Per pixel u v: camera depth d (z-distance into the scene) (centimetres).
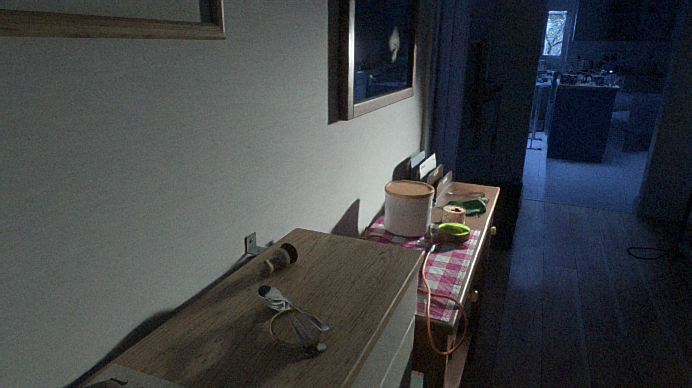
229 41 68.3
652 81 769.2
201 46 62.9
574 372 197.6
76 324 50.6
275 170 85.8
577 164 544.7
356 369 53.2
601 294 260.0
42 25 41.0
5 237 42.4
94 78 48.5
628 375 196.2
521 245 322.2
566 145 563.1
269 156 83.2
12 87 41.1
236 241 77.1
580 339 219.8
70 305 49.6
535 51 375.2
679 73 341.9
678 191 364.6
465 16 258.6
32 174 43.9
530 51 376.6
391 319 68.4
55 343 48.6
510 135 402.3
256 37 74.5
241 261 79.4
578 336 222.1
